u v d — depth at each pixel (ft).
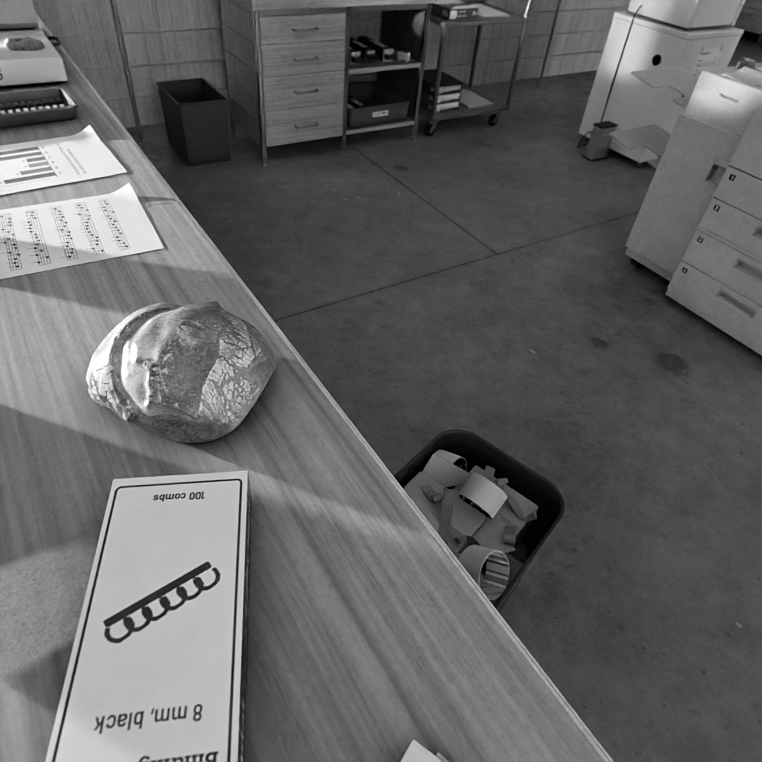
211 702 1.310
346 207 9.669
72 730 1.248
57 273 2.725
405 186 10.446
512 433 6.220
